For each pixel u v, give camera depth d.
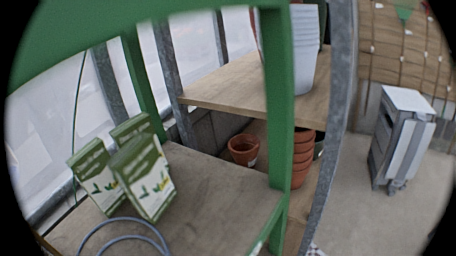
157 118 0.537
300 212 0.589
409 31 1.334
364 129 2.252
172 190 0.387
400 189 1.431
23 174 0.300
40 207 0.317
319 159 0.776
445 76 1.232
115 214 0.359
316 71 0.626
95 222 0.336
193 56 0.807
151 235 0.317
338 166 1.937
